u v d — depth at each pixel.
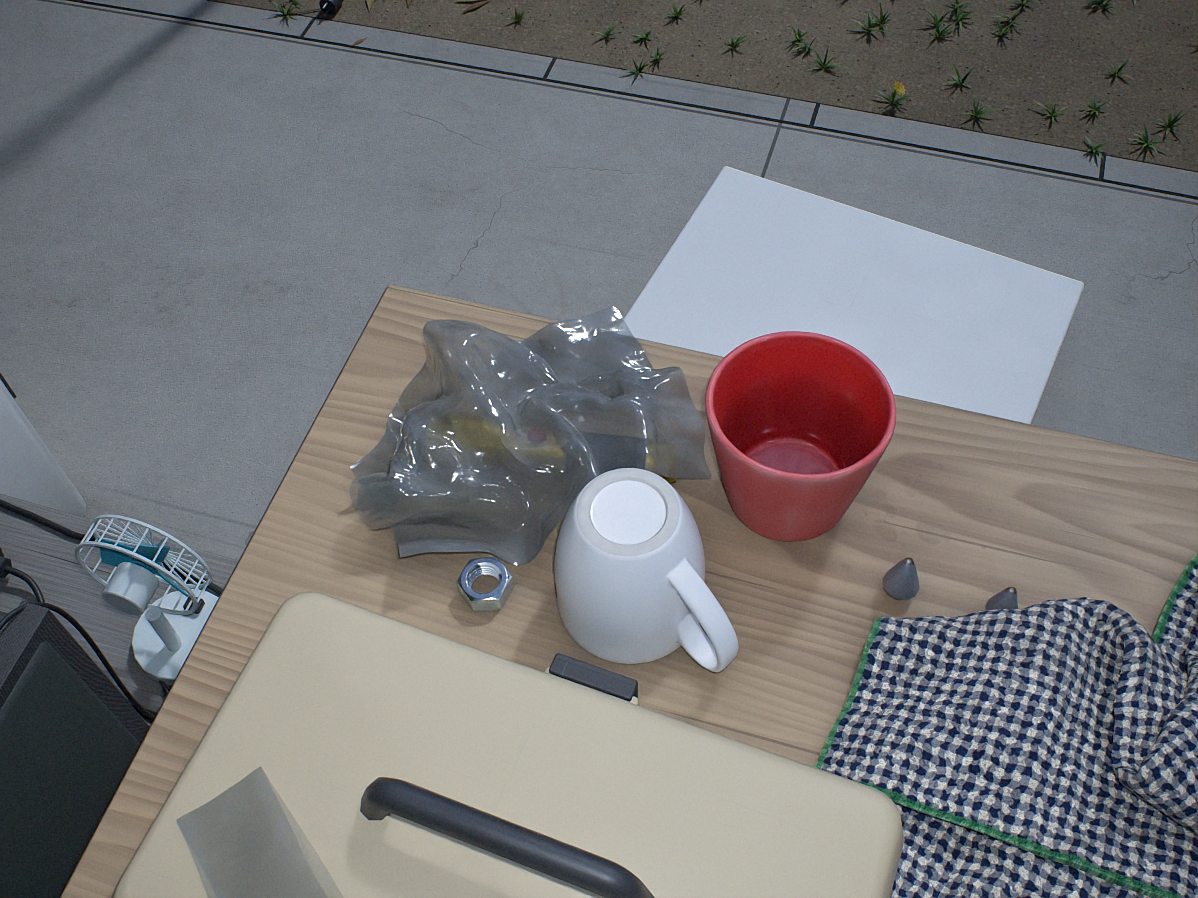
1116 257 1.990
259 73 2.341
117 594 0.984
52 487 1.691
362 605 0.758
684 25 2.371
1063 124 2.174
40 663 0.816
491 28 2.390
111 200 2.159
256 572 0.774
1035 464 0.797
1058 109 2.196
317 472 0.816
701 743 0.573
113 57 2.390
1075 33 2.316
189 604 1.043
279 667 0.604
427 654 0.605
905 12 2.369
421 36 2.381
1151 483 0.785
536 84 2.289
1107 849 0.630
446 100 2.273
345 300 2.002
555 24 2.389
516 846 0.514
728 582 0.757
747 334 1.835
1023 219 2.045
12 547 1.181
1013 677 0.676
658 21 2.381
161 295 2.025
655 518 0.671
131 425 1.875
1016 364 1.784
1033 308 1.843
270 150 2.215
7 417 1.567
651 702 0.715
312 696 0.594
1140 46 2.288
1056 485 0.787
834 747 0.687
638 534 0.665
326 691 0.596
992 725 0.662
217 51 2.385
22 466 1.618
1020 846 0.634
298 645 0.610
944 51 2.299
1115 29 2.319
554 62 2.321
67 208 2.152
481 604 0.745
